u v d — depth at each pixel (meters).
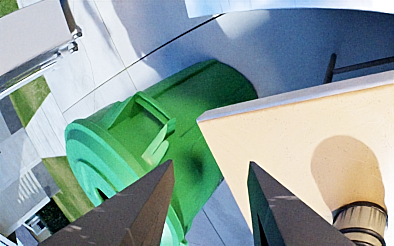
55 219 8.820
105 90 1.888
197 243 2.360
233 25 1.029
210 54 1.177
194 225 2.169
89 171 0.738
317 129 0.248
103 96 1.952
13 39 1.287
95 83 1.933
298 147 0.274
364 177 0.236
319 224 0.052
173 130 0.736
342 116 0.223
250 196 0.083
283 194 0.065
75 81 2.148
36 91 3.102
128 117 0.736
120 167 0.633
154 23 1.269
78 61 1.941
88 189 0.897
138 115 0.773
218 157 0.360
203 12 0.372
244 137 0.314
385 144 0.204
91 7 1.499
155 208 0.071
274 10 0.890
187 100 0.879
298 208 0.059
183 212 0.711
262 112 0.280
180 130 0.789
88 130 0.667
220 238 2.037
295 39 0.904
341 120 0.226
